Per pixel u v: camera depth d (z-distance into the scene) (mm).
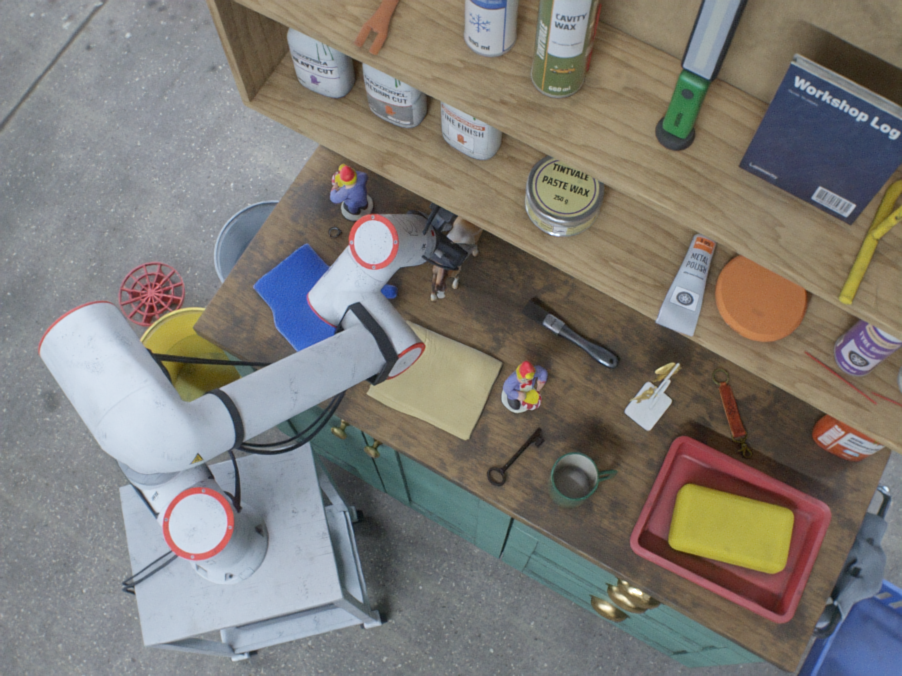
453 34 1212
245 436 1276
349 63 1464
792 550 1663
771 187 1146
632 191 1146
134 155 2927
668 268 1428
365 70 1406
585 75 1193
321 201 1874
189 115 2968
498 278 1824
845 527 1678
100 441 1198
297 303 1792
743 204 1139
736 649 1812
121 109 2978
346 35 1213
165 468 1212
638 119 1174
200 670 2469
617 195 1465
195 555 1538
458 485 1729
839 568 1657
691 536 1612
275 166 2911
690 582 1652
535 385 1760
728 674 2460
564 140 1165
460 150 1480
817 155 1054
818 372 1378
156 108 2977
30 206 2877
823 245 1123
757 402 1749
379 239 1420
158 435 1186
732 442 1727
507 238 1450
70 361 1202
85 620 2507
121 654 2481
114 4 3102
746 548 1606
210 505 1563
